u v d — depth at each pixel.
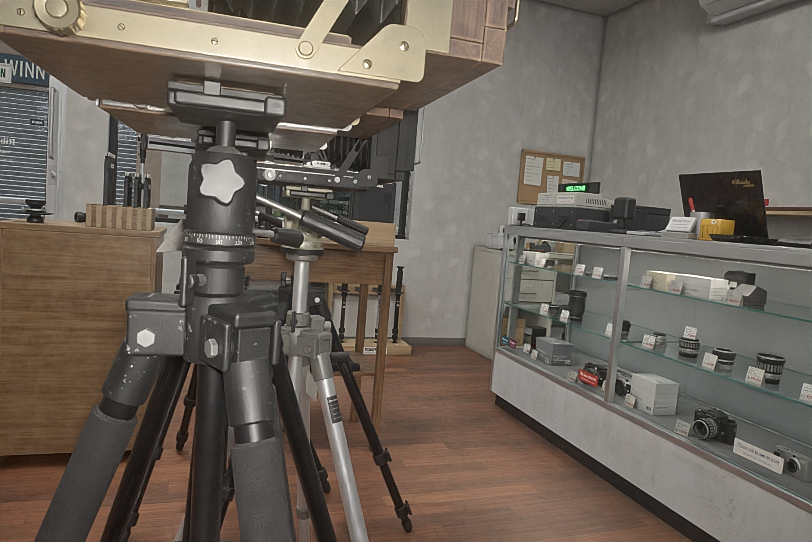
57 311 1.855
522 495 1.995
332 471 2.059
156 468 1.965
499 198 4.338
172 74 0.421
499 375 2.917
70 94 3.358
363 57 0.398
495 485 2.055
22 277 1.812
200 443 0.499
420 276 4.200
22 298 1.818
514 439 2.520
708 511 1.692
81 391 1.903
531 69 4.307
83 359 1.895
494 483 2.071
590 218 2.518
